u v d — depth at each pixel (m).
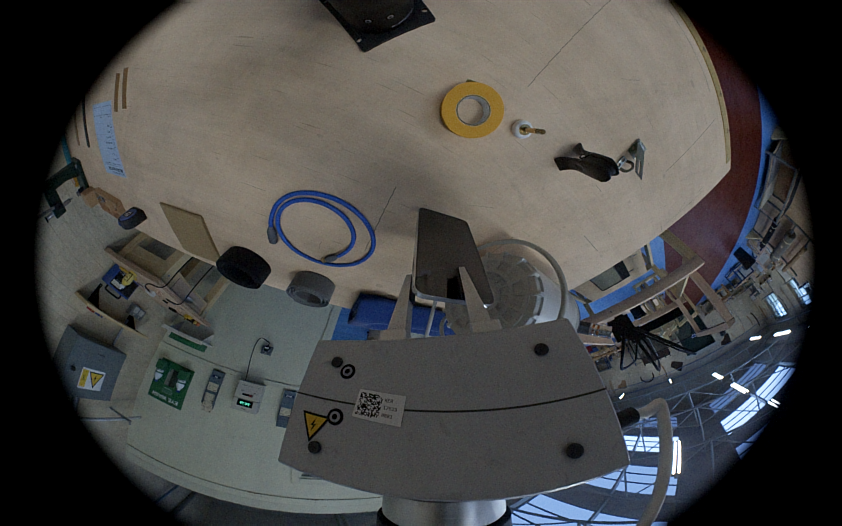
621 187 0.199
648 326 1.164
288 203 0.225
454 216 0.260
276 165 0.186
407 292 0.143
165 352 0.627
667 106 0.083
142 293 0.494
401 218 0.263
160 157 0.122
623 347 0.741
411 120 0.159
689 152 0.117
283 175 0.198
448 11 0.064
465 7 0.059
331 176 0.207
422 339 0.083
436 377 0.066
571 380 0.051
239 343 1.084
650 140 0.131
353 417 0.056
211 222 0.245
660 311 1.100
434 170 0.206
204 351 0.851
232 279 0.319
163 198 0.180
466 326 0.243
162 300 0.553
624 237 0.280
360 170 0.203
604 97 0.110
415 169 0.205
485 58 0.104
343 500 0.549
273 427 0.799
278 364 1.166
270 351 1.171
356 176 0.209
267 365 1.109
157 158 0.120
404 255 0.327
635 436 2.796
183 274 0.820
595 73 0.091
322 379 0.072
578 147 0.161
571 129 0.151
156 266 0.435
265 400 0.916
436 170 0.206
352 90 0.130
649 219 0.238
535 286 0.195
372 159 0.193
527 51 0.091
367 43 0.089
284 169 0.192
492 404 0.053
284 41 0.071
